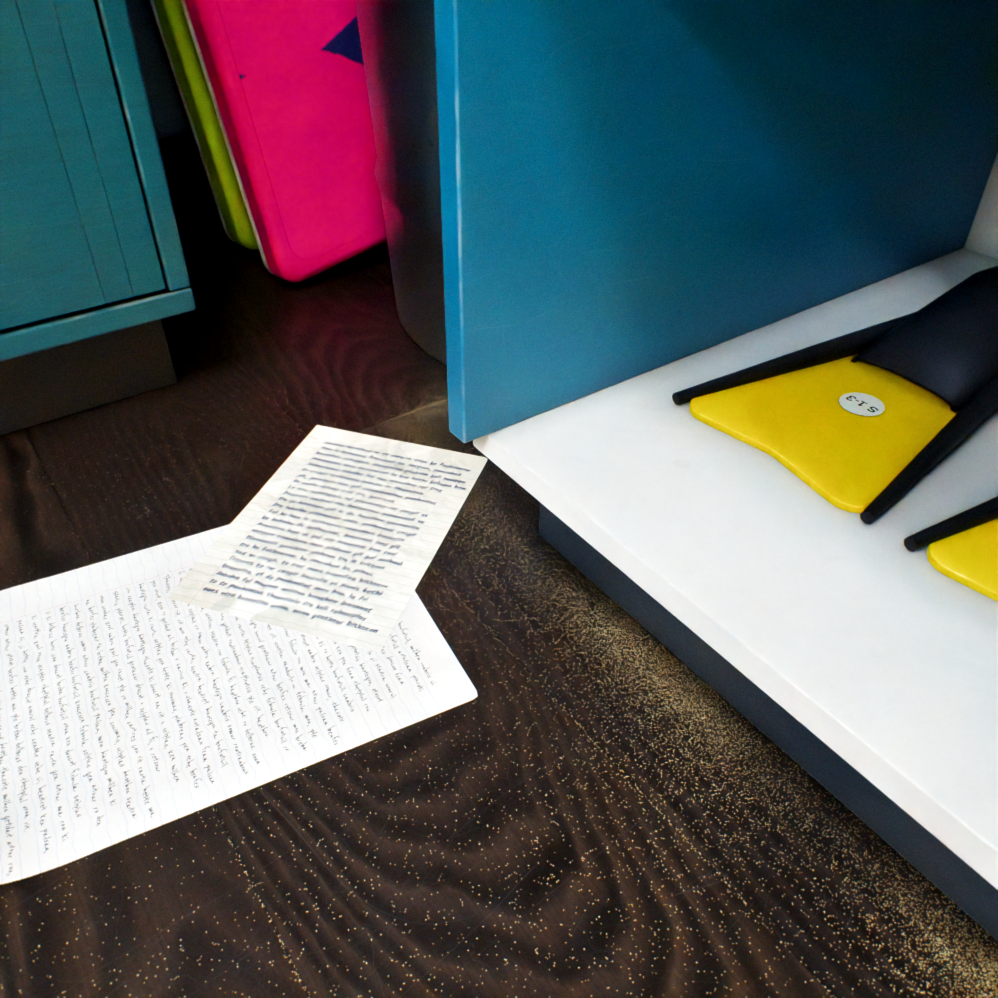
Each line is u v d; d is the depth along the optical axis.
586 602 0.558
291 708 0.491
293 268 0.889
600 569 0.557
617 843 0.429
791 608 0.418
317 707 0.492
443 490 0.647
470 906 0.404
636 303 0.547
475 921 0.399
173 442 0.694
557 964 0.384
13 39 0.538
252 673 0.510
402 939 0.392
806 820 0.439
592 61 0.434
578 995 0.374
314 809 0.442
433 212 0.690
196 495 0.642
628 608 0.546
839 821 0.439
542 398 0.542
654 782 0.456
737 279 0.594
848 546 0.453
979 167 0.702
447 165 0.428
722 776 0.459
